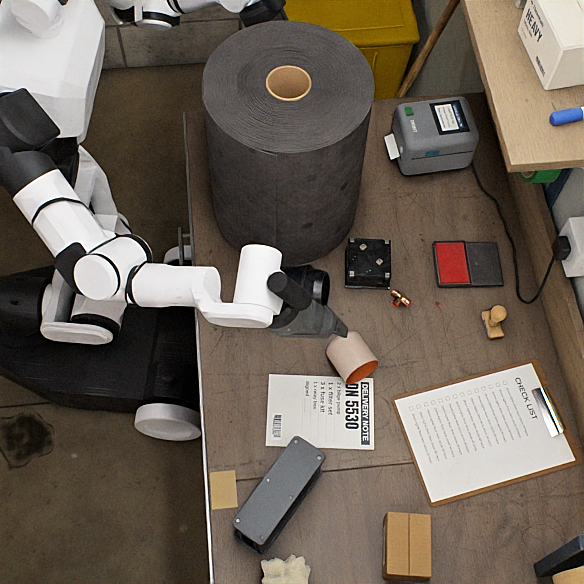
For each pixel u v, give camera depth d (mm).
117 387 2422
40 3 1324
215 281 1346
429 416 1632
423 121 1820
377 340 1712
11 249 2826
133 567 2350
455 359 1696
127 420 2553
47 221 1346
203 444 1600
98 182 1920
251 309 1264
